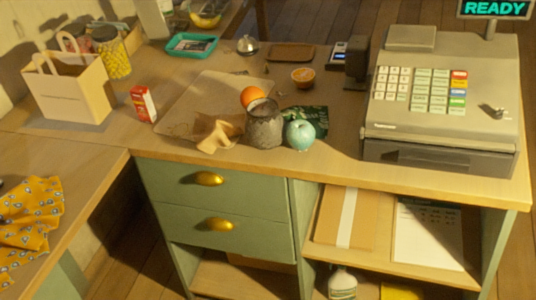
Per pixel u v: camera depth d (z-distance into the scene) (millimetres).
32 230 1235
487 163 1175
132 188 2477
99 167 1416
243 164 1363
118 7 2188
